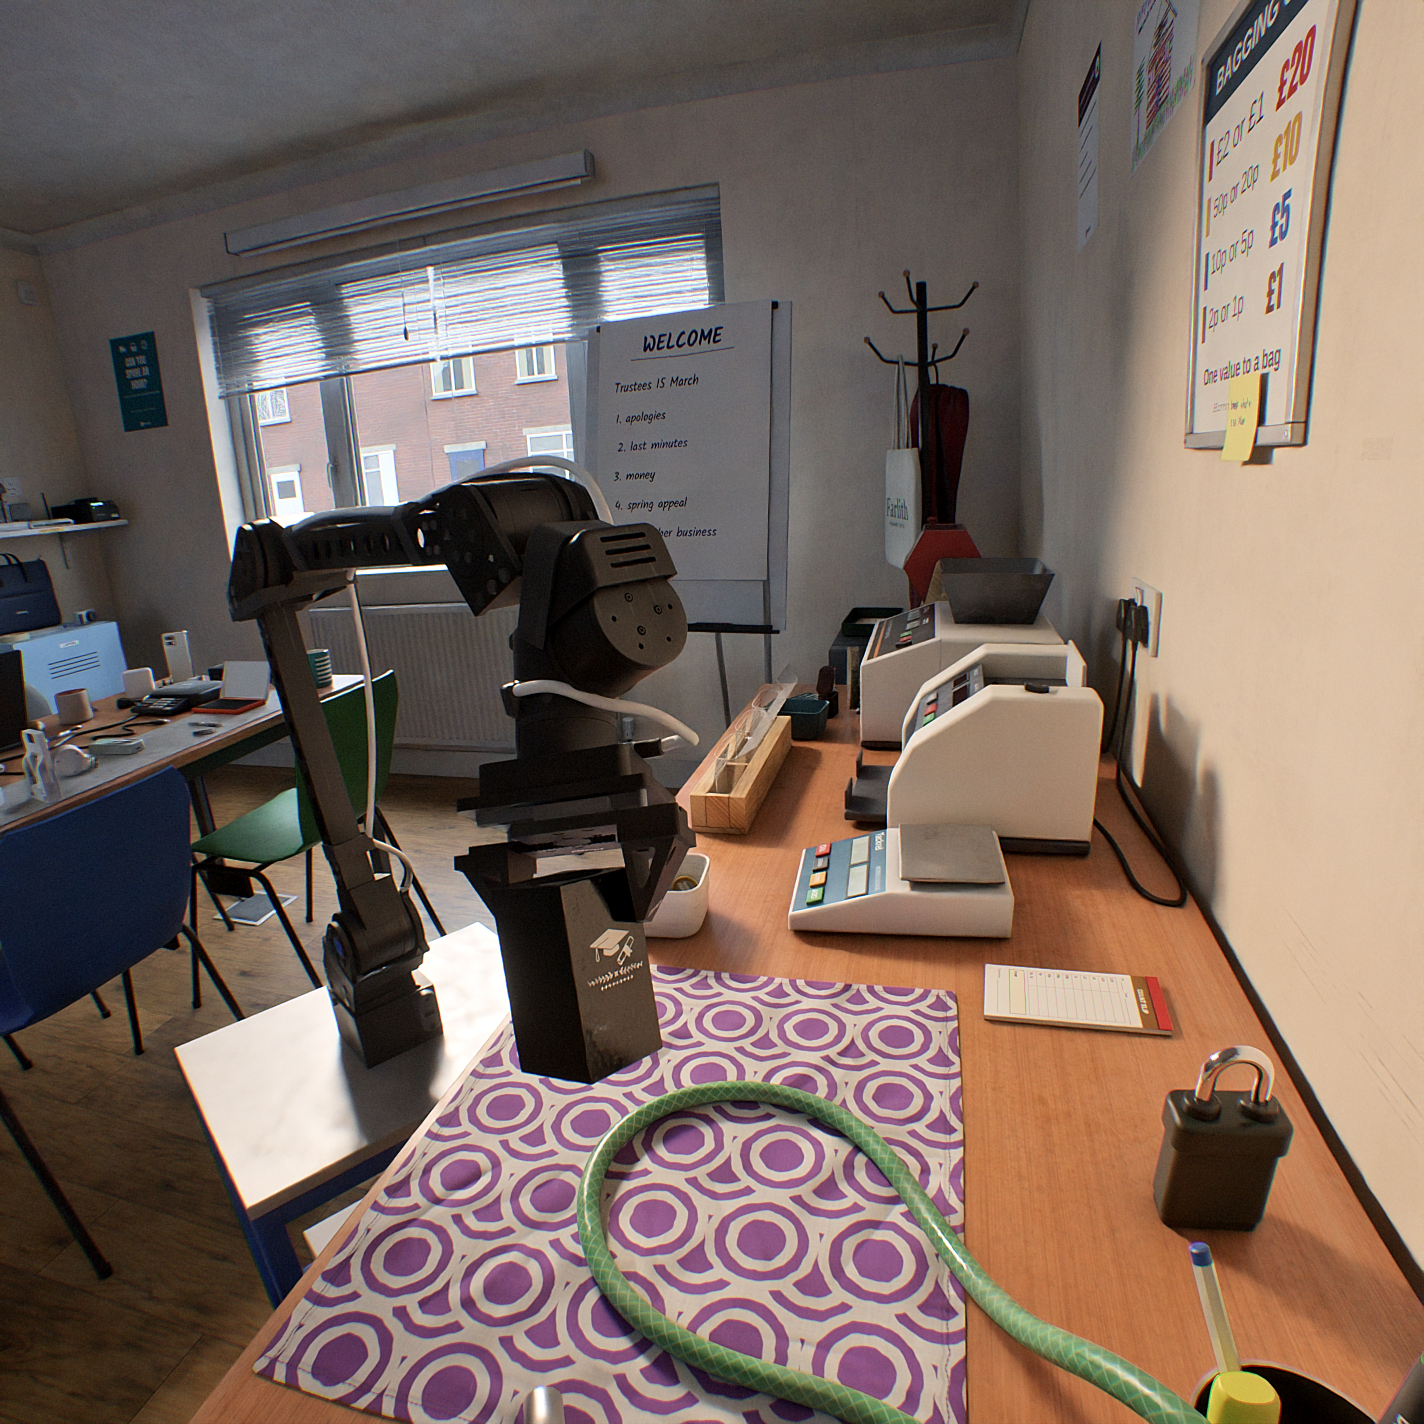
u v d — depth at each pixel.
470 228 2.899
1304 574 0.593
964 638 1.202
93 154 2.644
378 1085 0.828
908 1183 0.474
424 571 3.327
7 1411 1.046
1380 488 0.479
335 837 0.818
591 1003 0.400
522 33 2.180
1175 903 0.776
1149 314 1.018
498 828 0.477
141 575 3.781
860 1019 0.656
